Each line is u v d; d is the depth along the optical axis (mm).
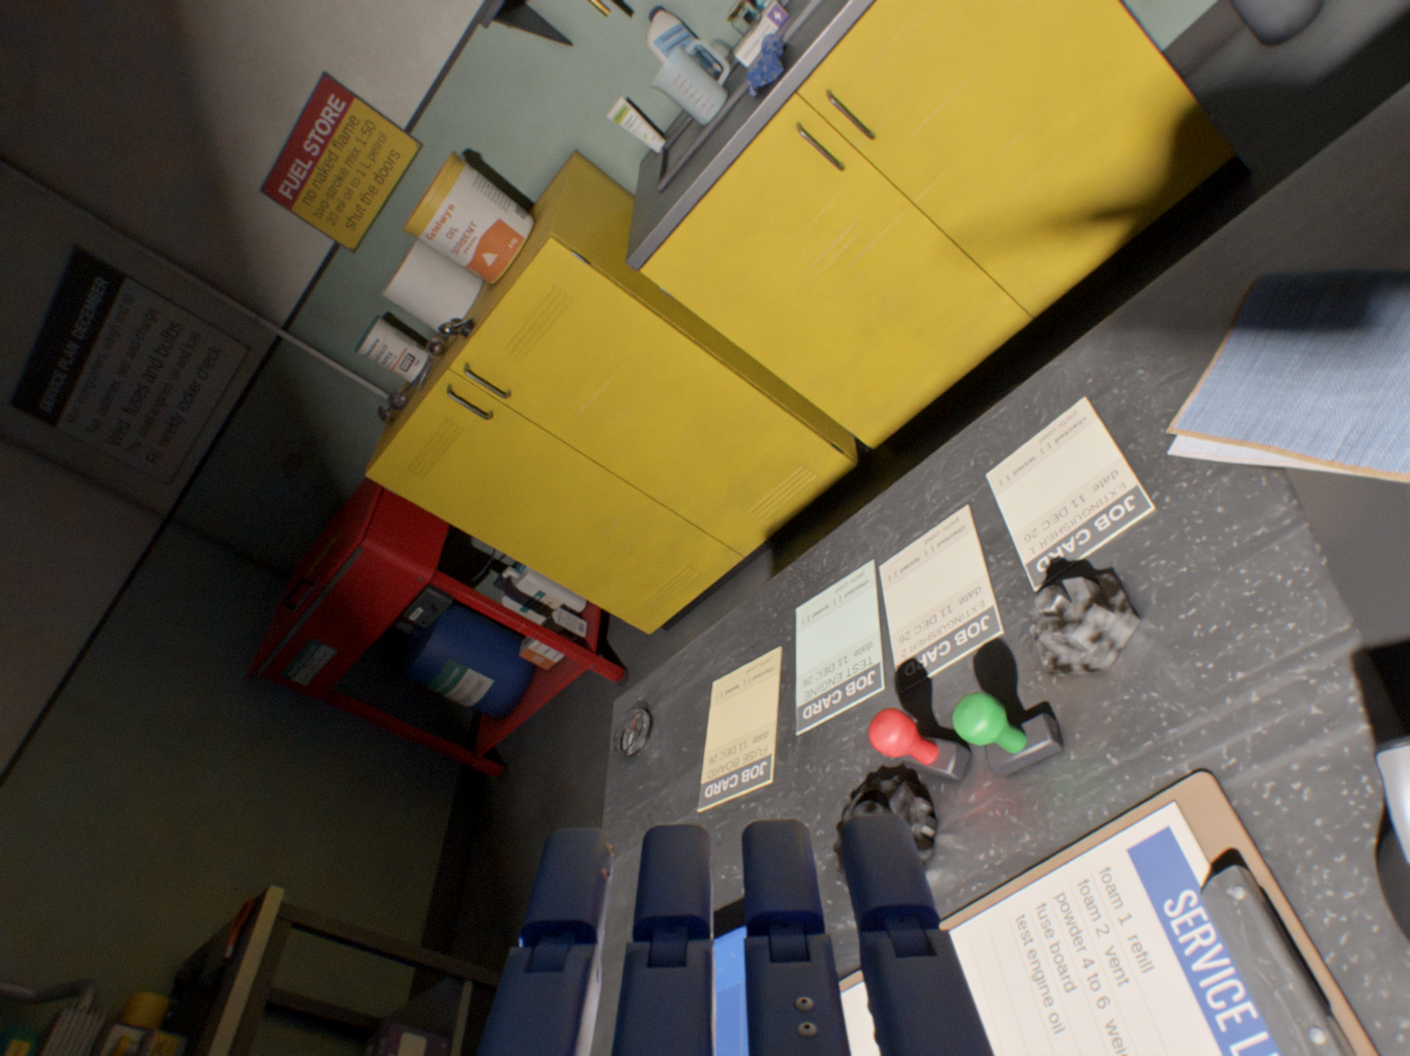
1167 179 1936
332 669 3068
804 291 2121
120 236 2622
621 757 1106
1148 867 545
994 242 2035
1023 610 727
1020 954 581
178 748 2950
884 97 1835
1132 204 1973
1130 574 664
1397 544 527
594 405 2399
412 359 2686
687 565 2781
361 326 2839
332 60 2331
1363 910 458
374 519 2750
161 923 2648
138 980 2537
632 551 2745
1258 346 667
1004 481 814
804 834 186
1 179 2545
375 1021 2820
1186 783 554
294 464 3204
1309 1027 436
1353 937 455
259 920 2249
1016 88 1820
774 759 878
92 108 2415
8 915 2431
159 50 2319
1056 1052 534
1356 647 520
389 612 2879
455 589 2823
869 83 1818
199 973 2427
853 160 1919
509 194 2557
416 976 3040
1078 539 715
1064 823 609
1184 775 561
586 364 2317
